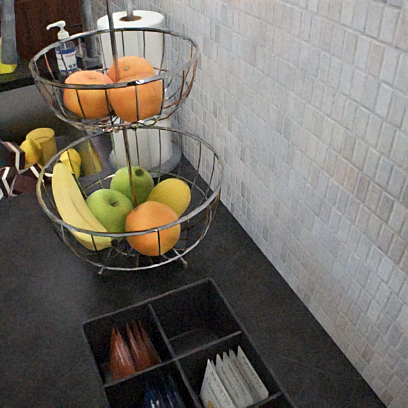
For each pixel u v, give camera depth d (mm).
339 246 488
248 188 669
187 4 678
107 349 513
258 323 578
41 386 504
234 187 717
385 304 437
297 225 563
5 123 1325
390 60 342
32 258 677
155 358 453
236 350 482
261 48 519
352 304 494
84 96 469
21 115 1335
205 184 825
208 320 570
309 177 506
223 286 630
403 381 438
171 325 540
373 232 426
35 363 530
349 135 419
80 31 1423
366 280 457
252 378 445
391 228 400
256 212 667
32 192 814
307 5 416
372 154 396
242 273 649
